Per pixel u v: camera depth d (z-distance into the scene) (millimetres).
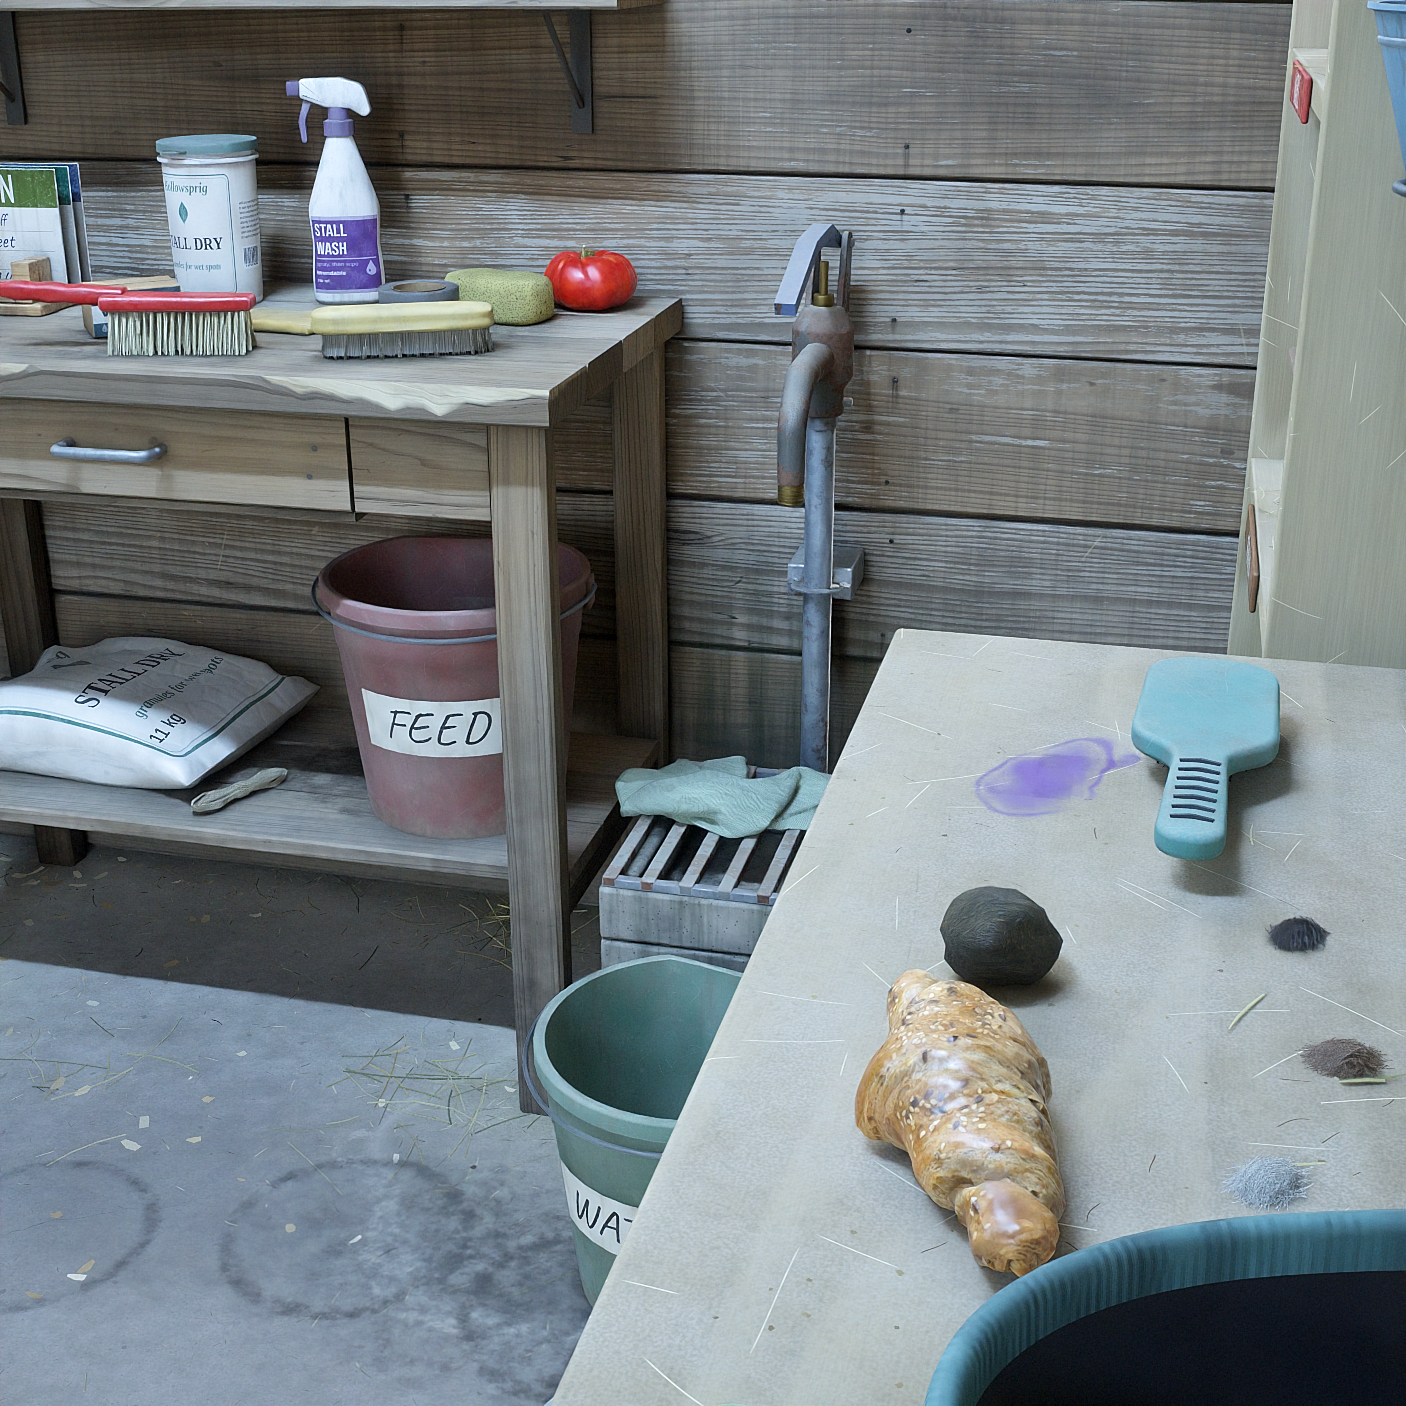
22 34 2362
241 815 2242
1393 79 945
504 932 2588
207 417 1964
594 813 2246
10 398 1966
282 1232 1992
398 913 2642
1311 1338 233
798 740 2468
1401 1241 225
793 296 1940
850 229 2207
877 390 2272
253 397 1895
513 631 1967
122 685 2364
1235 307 2135
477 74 2244
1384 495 1109
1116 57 2067
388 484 1944
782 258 2238
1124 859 861
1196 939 793
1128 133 2094
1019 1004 745
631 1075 1973
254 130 2336
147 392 1921
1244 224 2099
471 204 2305
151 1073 2270
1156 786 934
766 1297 586
